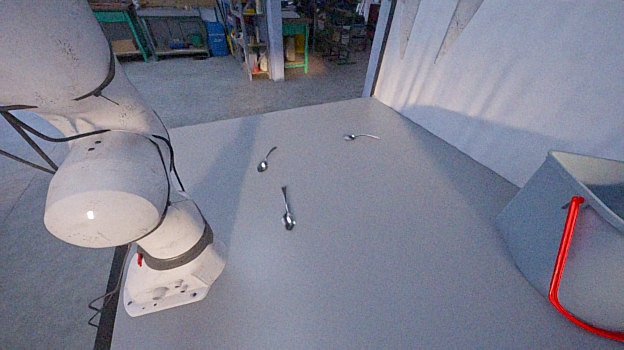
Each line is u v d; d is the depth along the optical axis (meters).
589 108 0.591
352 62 4.541
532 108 0.703
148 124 0.299
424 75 1.033
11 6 0.148
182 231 0.367
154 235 0.325
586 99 0.592
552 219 0.480
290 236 0.587
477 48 0.799
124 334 0.404
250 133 0.975
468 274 0.532
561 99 0.638
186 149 0.858
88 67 0.195
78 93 0.197
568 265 0.440
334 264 0.534
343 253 0.557
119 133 0.266
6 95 0.173
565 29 0.594
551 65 0.636
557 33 0.610
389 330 0.434
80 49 0.187
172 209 0.309
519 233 0.564
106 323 0.417
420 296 0.487
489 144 0.848
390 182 0.776
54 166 0.240
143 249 0.397
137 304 0.435
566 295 0.455
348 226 0.622
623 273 0.367
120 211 0.214
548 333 0.442
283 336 0.417
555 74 0.634
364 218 0.647
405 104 1.178
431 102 1.038
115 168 0.225
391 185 0.764
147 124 0.297
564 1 0.580
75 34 0.182
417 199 0.719
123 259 0.515
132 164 0.240
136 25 3.895
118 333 0.404
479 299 0.488
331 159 0.860
